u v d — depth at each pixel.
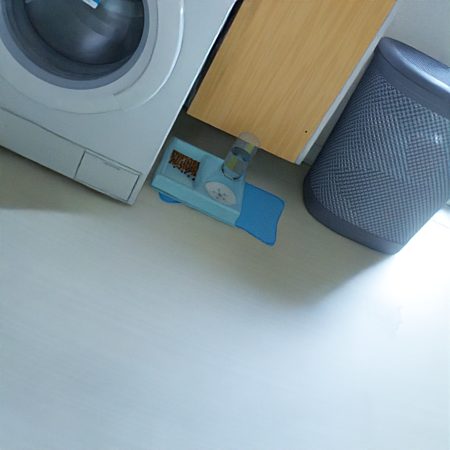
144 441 0.672
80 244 0.963
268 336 0.974
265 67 1.324
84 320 0.815
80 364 0.739
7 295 0.784
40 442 0.603
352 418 0.871
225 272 1.087
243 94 1.356
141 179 1.082
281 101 1.356
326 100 1.347
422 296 1.340
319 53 1.300
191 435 0.713
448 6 1.536
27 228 0.931
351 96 1.508
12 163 1.067
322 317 1.094
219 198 1.269
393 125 1.290
